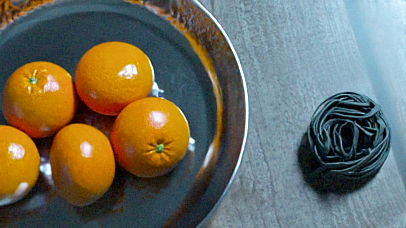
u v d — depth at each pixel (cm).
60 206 69.1
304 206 68.8
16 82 67.7
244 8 74.6
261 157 70.3
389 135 68.9
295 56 73.0
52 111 67.3
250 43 73.5
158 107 66.0
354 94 69.9
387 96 71.6
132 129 65.2
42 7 74.3
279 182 69.5
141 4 74.0
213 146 70.2
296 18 74.2
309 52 73.1
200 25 71.7
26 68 68.4
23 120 67.4
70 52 73.5
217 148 70.0
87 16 74.5
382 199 68.8
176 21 73.2
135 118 65.4
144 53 73.2
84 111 71.7
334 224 68.3
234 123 69.1
